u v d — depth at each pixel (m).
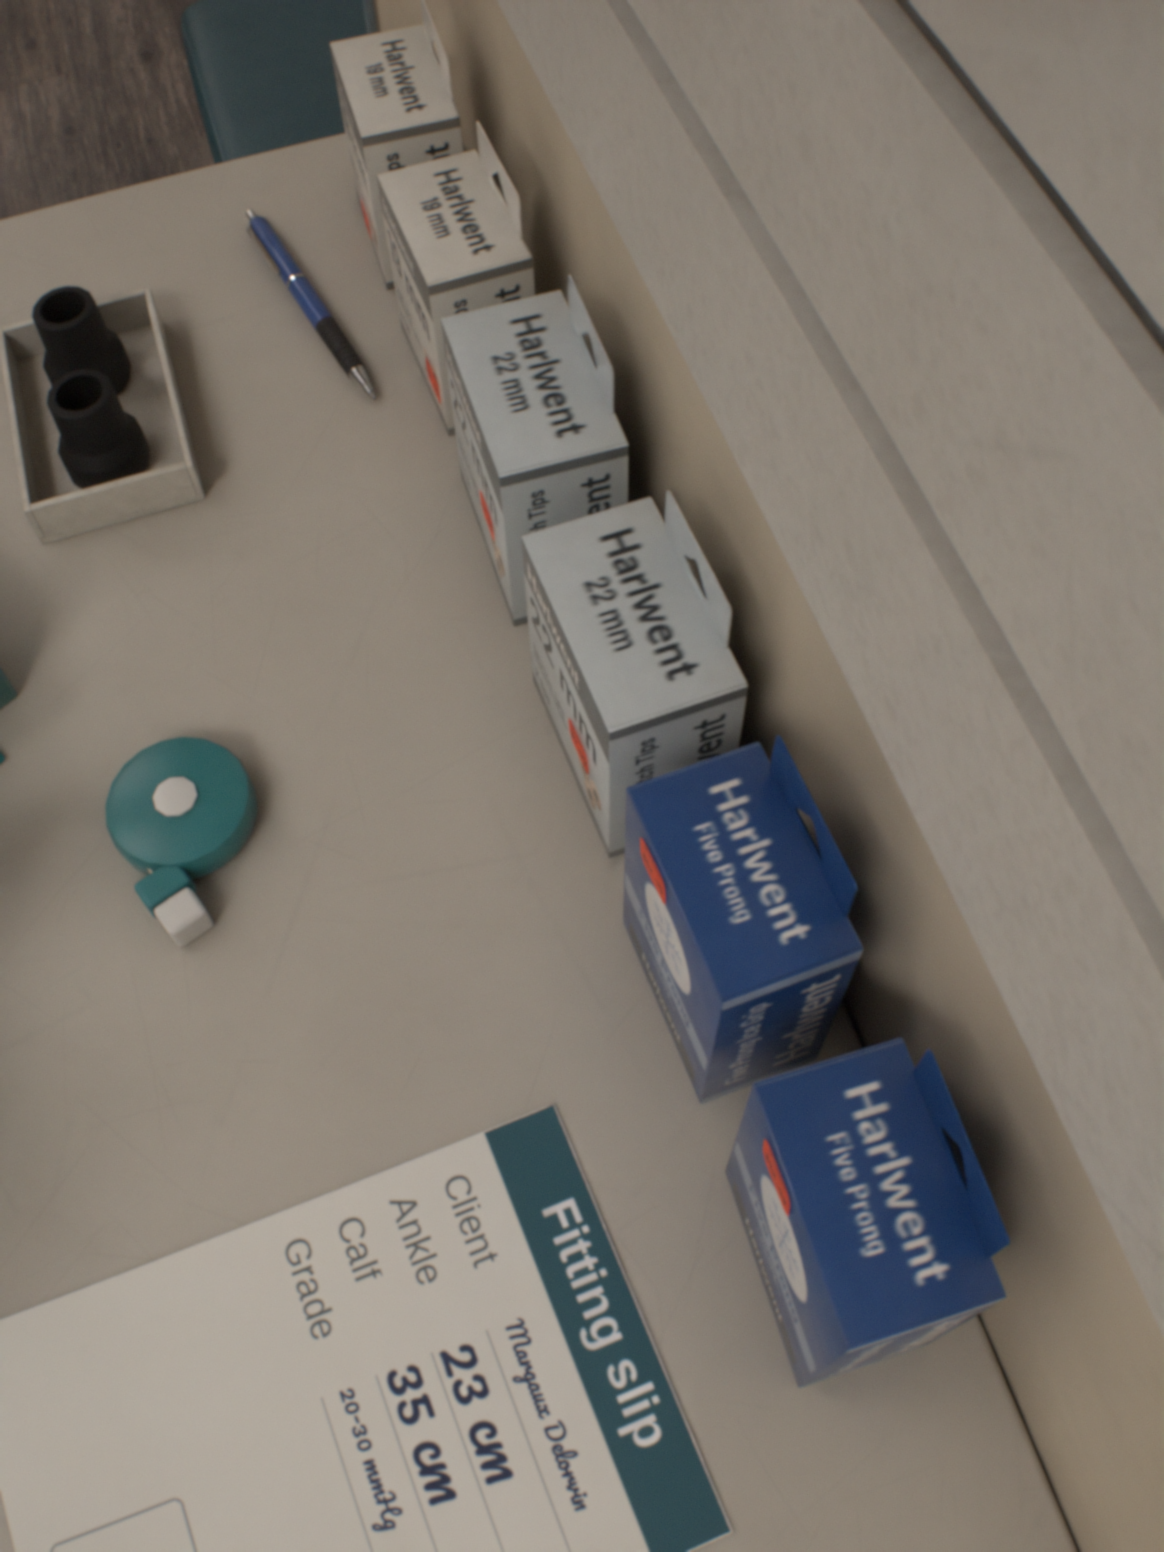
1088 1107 0.266
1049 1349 0.383
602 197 0.410
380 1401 0.423
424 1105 0.468
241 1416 0.421
